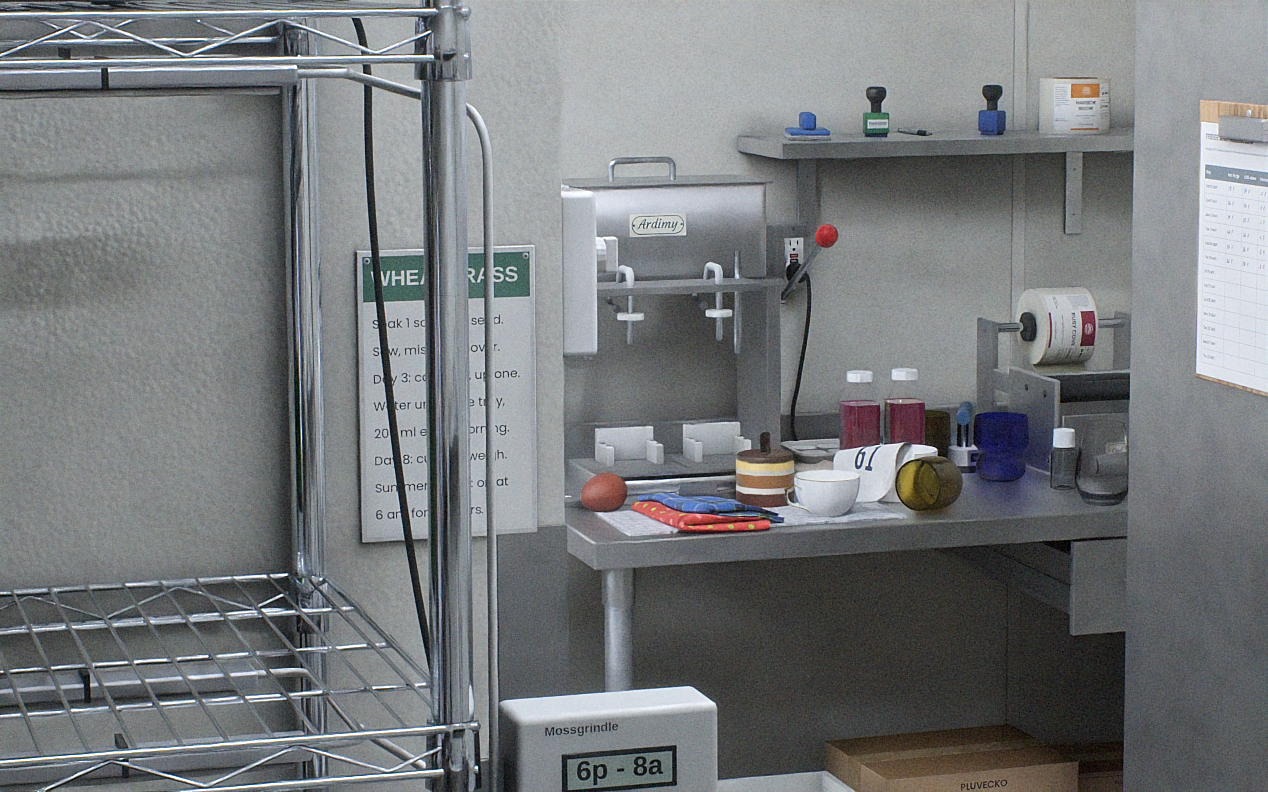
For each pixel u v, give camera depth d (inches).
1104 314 205.13
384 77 83.00
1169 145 134.98
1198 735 134.88
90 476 82.11
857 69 197.72
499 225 84.48
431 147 65.16
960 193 200.95
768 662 201.40
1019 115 201.34
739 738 201.52
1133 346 139.37
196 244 82.11
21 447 81.47
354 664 84.94
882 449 179.54
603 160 193.57
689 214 184.43
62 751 69.83
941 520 172.47
